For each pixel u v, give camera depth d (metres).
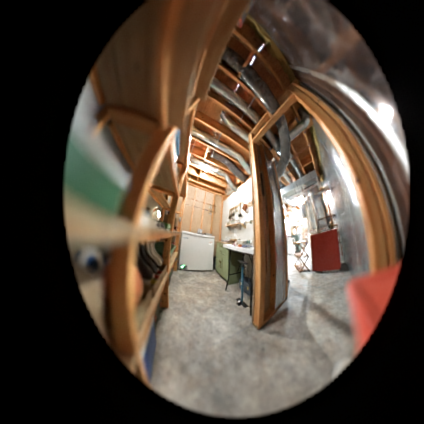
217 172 2.464
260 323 0.464
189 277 1.333
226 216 2.981
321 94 0.379
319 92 0.390
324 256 1.022
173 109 0.249
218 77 0.851
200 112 1.268
